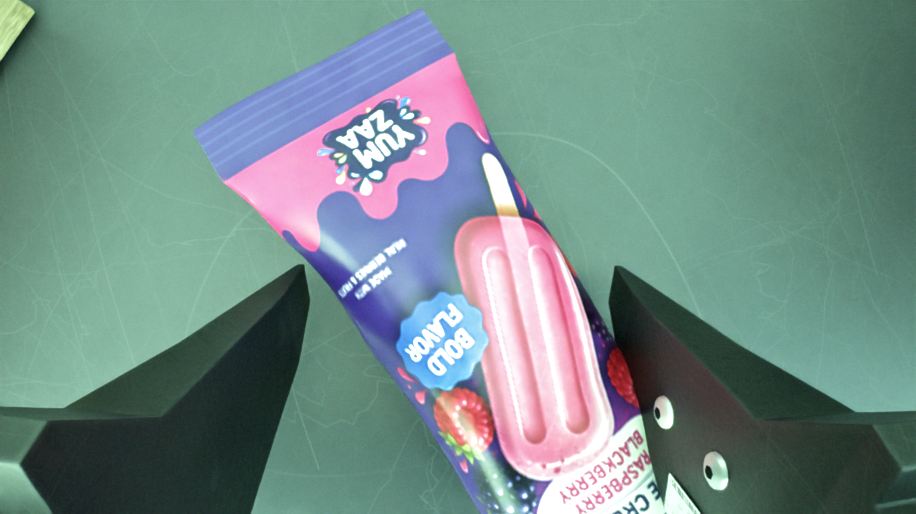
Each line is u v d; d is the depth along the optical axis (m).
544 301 0.110
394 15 0.140
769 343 0.140
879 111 0.145
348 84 0.123
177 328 0.134
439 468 0.135
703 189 0.141
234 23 0.138
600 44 0.142
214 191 0.136
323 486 0.133
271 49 0.138
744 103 0.143
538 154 0.140
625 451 0.105
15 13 0.126
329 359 0.135
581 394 0.108
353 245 0.107
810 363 0.140
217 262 0.135
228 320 0.099
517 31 0.141
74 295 0.133
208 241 0.135
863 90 0.145
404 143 0.115
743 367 0.085
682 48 0.143
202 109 0.137
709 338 0.094
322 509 0.133
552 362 0.108
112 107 0.136
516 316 0.108
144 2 0.138
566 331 0.110
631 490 0.103
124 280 0.134
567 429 0.106
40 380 0.131
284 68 0.138
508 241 0.110
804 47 0.144
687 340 0.093
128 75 0.136
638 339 0.109
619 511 0.103
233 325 0.097
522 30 0.141
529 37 0.141
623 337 0.117
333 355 0.135
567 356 0.109
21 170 0.134
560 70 0.141
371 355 0.135
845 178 0.143
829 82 0.144
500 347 0.106
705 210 0.141
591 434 0.106
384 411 0.135
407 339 0.106
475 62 0.140
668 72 0.142
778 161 0.142
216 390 0.086
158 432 0.071
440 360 0.104
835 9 0.146
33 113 0.135
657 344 0.101
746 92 0.143
